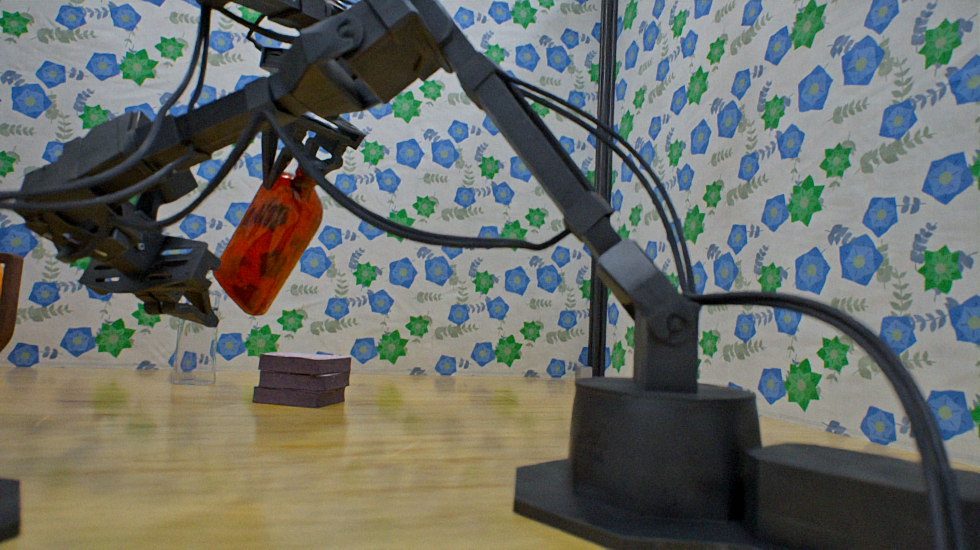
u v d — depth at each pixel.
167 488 0.413
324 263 1.226
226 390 0.899
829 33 0.829
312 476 0.460
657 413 0.378
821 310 0.344
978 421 0.617
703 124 1.082
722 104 1.035
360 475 0.469
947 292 0.655
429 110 1.305
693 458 0.372
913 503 0.287
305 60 0.443
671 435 0.374
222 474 0.453
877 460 0.351
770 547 0.329
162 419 0.654
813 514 0.319
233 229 1.179
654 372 0.397
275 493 0.413
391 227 0.458
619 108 1.381
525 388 1.116
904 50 0.721
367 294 1.248
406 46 0.473
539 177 0.441
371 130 1.267
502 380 1.240
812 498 0.320
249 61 1.202
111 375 1.010
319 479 0.452
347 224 1.243
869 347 0.311
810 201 0.841
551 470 0.475
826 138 0.822
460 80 0.455
